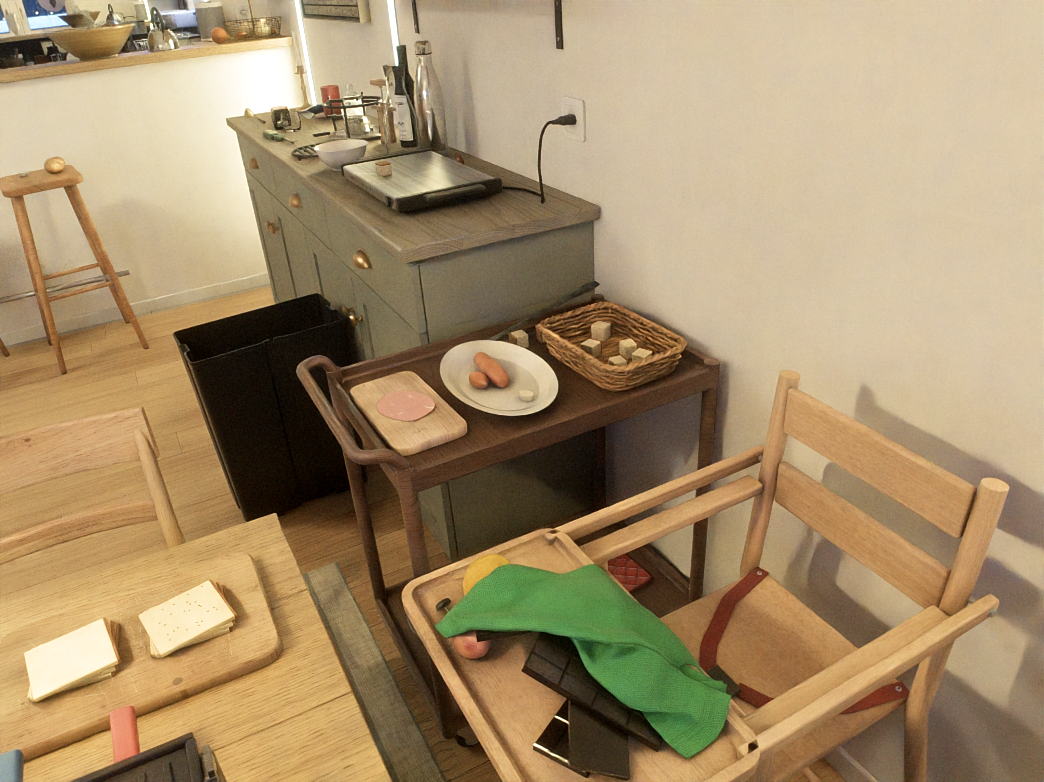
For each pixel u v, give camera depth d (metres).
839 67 1.048
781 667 1.017
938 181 0.967
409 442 1.271
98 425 1.271
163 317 3.734
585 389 1.426
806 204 1.172
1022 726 1.080
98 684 0.813
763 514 1.133
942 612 0.867
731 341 1.425
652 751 0.725
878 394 1.153
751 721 0.762
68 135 3.344
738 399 1.455
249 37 3.654
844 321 1.172
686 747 0.717
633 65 1.445
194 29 5.348
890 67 0.980
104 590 0.968
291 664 0.848
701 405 1.473
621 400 1.340
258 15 3.886
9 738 0.756
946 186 0.960
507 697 0.790
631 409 1.358
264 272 4.020
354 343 2.267
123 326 3.669
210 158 3.666
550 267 1.722
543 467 1.965
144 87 3.409
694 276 1.467
